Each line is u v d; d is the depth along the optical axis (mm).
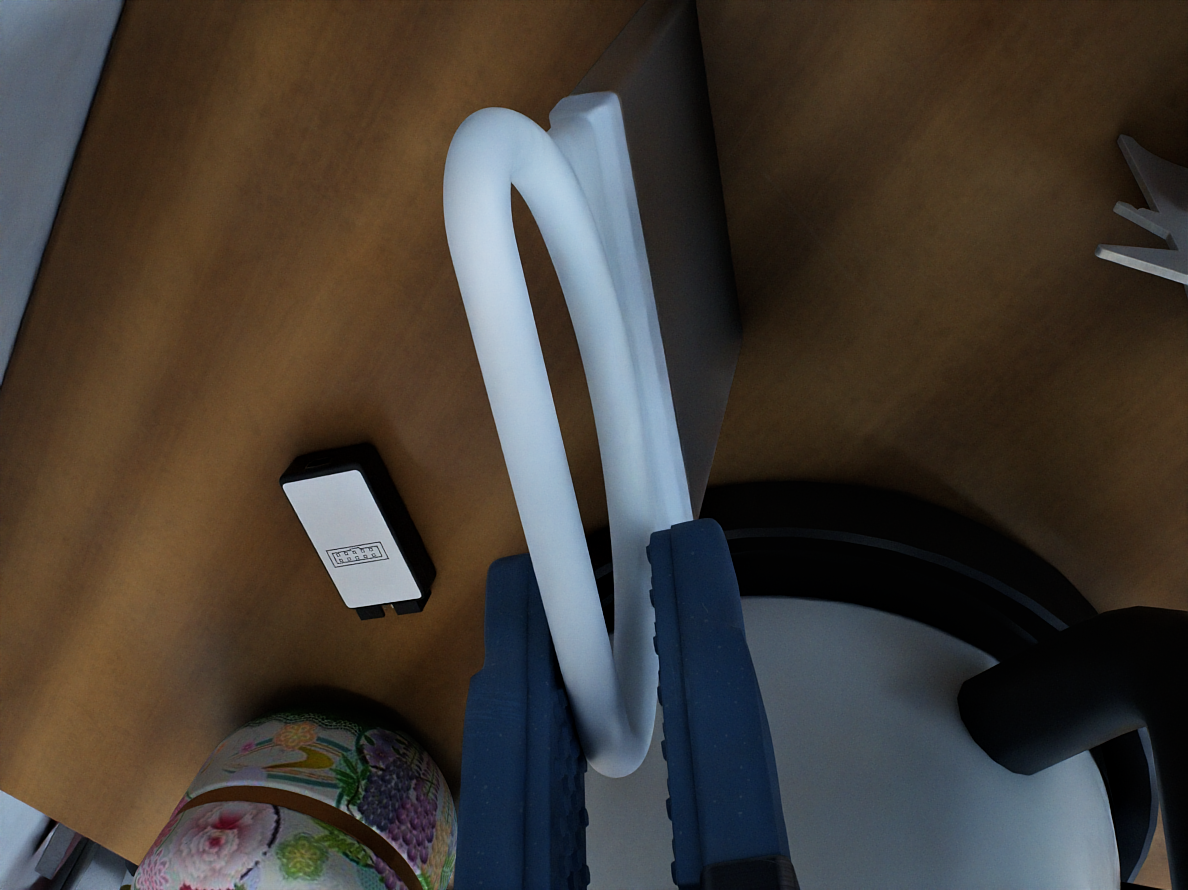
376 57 264
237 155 285
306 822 332
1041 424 278
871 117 249
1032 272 259
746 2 242
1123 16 229
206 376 323
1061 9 230
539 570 153
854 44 242
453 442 317
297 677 380
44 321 324
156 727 409
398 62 264
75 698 410
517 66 259
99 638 391
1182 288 254
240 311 309
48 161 288
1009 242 257
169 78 278
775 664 263
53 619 390
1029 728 243
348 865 329
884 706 254
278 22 265
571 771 161
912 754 246
